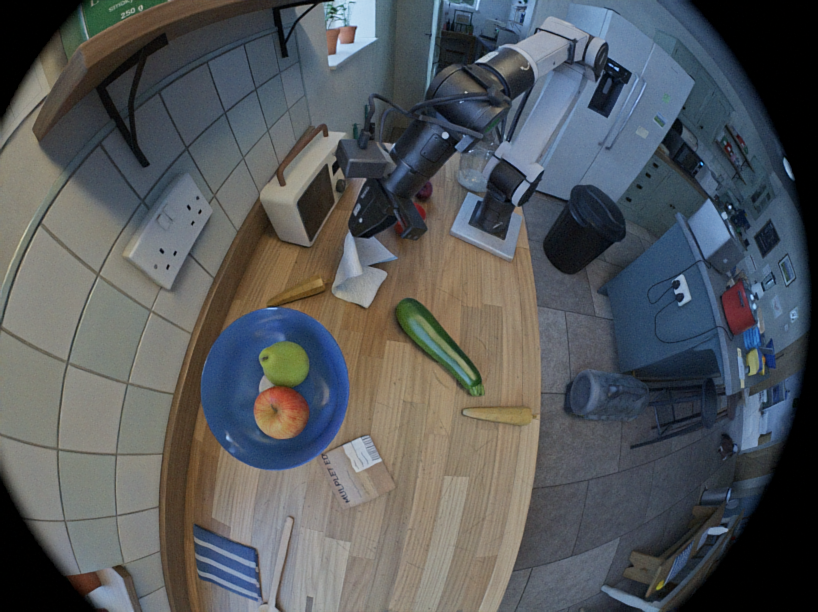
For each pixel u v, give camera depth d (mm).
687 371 997
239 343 356
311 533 278
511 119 1962
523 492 306
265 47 308
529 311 448
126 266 205
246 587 200
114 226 174
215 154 320
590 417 952
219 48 211
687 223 673
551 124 288
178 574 164
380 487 314
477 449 344
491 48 1977
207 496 284
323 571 245
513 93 182
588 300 1485
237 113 331
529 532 865
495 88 160
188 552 216
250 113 366
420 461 338
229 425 300
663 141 1189
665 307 842
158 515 202
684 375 1113
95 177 126
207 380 306
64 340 113
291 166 413
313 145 444
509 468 327
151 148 194
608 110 1013
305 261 486
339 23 870
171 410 294
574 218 1246
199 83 218
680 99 518
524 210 1829
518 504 297
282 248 500
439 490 316
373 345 417
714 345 467
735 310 358
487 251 506
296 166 412
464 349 416
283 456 285
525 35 1192
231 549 238
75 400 118
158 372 272
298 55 425
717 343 449
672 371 1015
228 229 411
